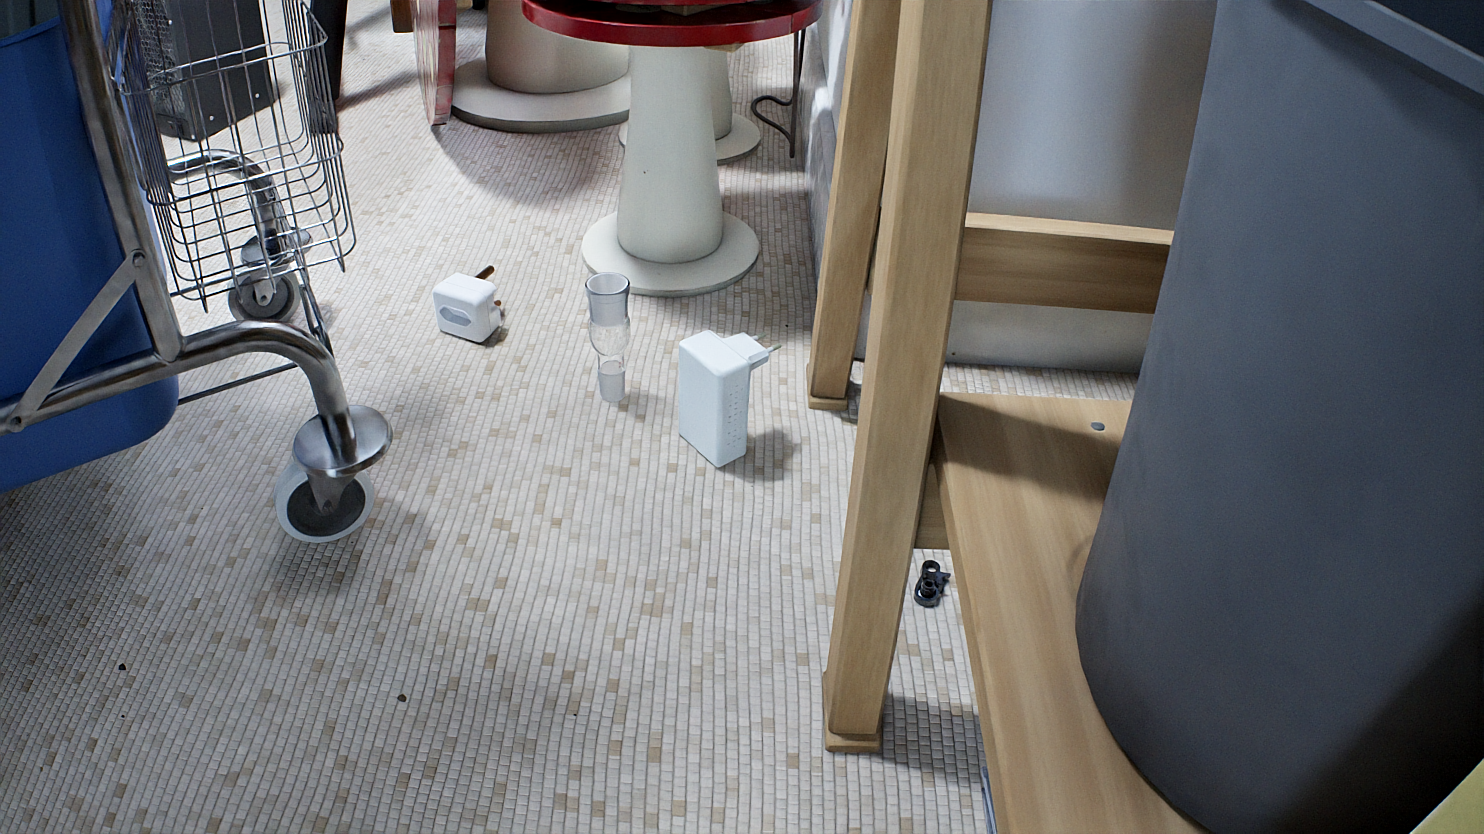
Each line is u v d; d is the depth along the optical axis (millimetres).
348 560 666
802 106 1297
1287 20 192
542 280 966
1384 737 234
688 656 620
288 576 650
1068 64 716
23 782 492
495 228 1047
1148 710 311
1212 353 249
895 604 515
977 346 873
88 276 494
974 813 537
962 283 719
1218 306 243
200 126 1235
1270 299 219
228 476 725
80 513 679
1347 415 204
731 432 744
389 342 874
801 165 1202
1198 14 680
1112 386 869
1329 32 178
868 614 519
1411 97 162
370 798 523
